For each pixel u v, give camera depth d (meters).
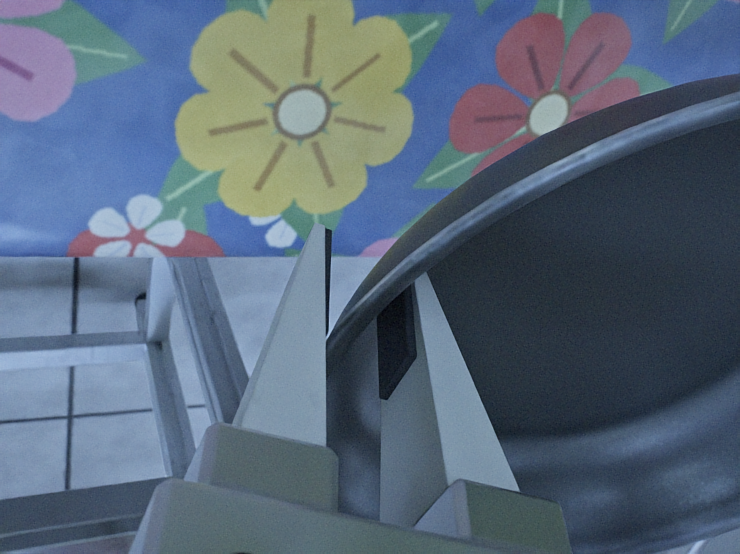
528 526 0.114
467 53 0.388
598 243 0.191
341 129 0.387
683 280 0.208
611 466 0.269
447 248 0.131
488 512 0.113
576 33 0.405
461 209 0.139
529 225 0.182
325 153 0.391
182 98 0.348
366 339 0.197
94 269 1.234
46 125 0.332
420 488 0.128
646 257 0.198
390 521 0.137
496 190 0.136
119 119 0.343
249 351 1.455
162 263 1.111
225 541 0.082
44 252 0.366
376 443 0.229
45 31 0.311
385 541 0.090
